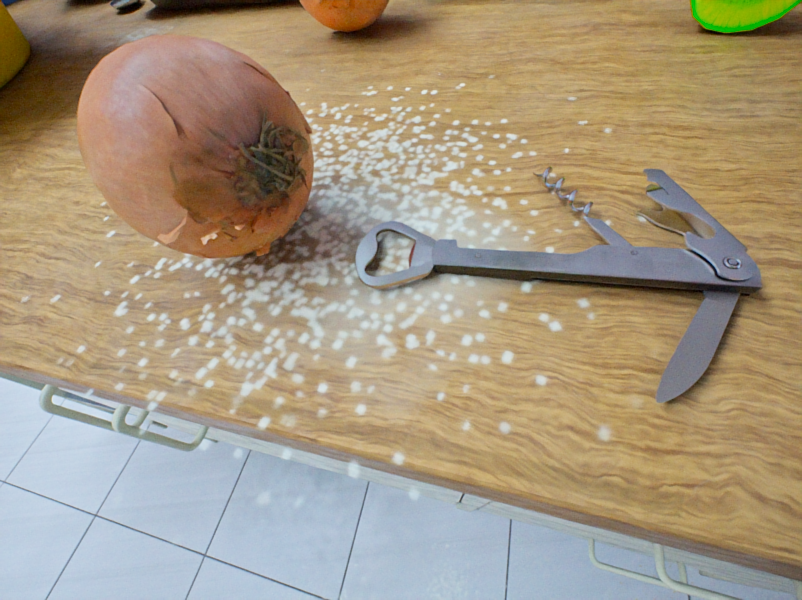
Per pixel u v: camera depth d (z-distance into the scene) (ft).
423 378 0.374
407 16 0.913
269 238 0.439
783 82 0.569
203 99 0.324
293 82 0.790
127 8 1.250
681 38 0.683
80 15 1.310
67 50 1.109
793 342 0.346
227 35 1.003
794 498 0.280
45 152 0.758
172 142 0.317
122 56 0.322
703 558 1.246
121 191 0.338
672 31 0.701
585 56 0.691
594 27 0.752
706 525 0.277
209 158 0.334
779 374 0.332
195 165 0.332
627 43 0.698
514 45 0.753
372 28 0.899
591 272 0.387
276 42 0.929
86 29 1.205
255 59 0.886
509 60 0.721
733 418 0.317
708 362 0.329
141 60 0.317
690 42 0.671
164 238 0.373
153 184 0.329
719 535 0.274
